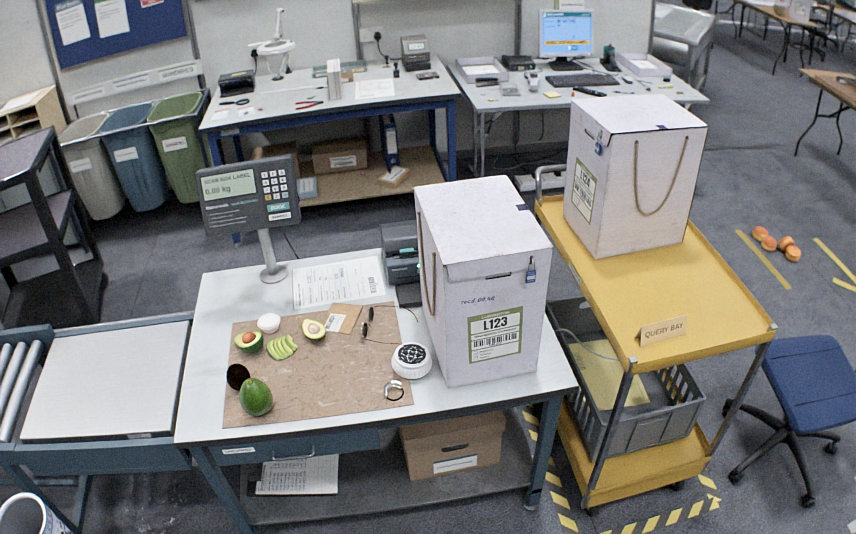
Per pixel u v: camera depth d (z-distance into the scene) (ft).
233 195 5.210
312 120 9.635
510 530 6.252
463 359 4.787
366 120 12.325
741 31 23.387
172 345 5.521
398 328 5.599
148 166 10.500
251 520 5.874
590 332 7.542
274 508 6.005
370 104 9.522
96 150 10.024
